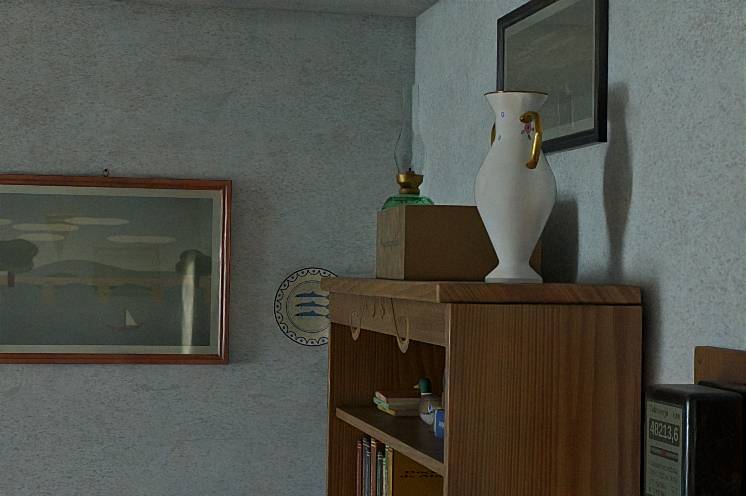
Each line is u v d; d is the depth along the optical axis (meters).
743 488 1.765
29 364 3.532
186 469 3.606
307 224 3.677
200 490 3.612
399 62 3.732
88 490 3.556
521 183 2.253
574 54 2.527
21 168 3.534
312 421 3.672
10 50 3.533
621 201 2.326
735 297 1.922
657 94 2.192
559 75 2.602
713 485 1.751
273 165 3.661
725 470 1.755
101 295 3.559
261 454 3.645
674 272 2.117
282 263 3.662
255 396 3.644
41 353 3.526
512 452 2.134
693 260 2.054
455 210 2.487
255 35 3.656
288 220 3.667
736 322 1.918
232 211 3.638
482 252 2.492
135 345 3.575
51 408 3.541
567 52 2.563
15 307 3.517
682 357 2.084
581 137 2.471
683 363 2.080
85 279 3.552
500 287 2.135
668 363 2.132
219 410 3.625
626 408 2.172
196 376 3.614
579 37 2.503
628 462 2.171
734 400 1.759
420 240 2.478
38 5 3.548
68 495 3.546
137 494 3.580
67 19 3.562
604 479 2.163
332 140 3.693
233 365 3.633
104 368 3.568
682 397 1.768
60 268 3.540
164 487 3.594
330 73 3.694
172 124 3.611
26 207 3.525
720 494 1.753
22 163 3.535
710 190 2.004
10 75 3.532
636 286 2.182
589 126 2.449
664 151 2.162
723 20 1.975
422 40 3.669
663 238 2.159
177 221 3.599
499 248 2.297
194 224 3.608
